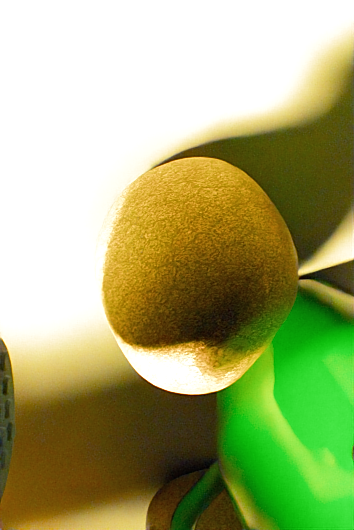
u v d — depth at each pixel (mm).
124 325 132
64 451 213
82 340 182
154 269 126
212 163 139
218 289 122
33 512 230
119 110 140
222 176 135
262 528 155
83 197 151
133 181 145
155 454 236
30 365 181
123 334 133
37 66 127
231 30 139
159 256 125
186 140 152
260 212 130
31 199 146
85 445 215
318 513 141
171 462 244
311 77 155
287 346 169
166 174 137
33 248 155
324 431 149
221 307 122
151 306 126
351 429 146
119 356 193
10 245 152
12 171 140
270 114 157
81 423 207
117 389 203
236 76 147
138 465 236
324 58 153
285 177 173
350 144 174
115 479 237
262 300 124
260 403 163
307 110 161
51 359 182
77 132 140
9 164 138
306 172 174
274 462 154
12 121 132
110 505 247
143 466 238
